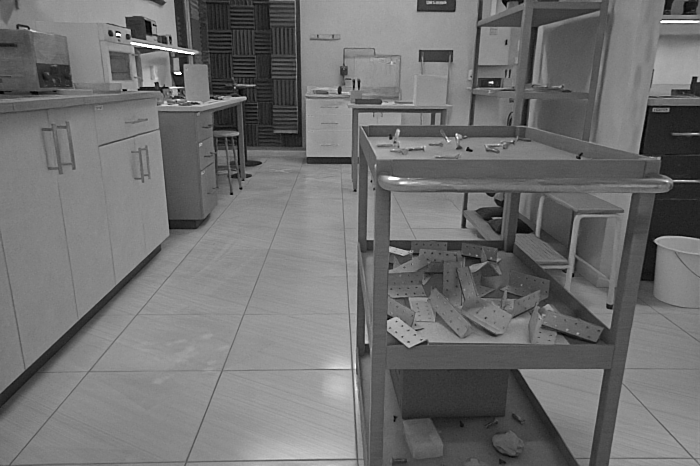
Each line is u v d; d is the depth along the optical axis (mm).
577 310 1116
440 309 1029
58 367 1856
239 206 4174
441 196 4603
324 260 2959
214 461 1412
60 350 1969
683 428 1570
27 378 1770
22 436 1505
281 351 1973
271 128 6613
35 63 2042
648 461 1431
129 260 2487
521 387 1448
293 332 2120
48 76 2100
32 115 1699
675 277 2378
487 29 6269
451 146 1241
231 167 5160
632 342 2073
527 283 1232
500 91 2808
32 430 1530
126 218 2450
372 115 6080
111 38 2464
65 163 1877
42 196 1755
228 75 6405
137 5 4201
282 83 6334
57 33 2375
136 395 1696
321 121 6086
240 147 5100
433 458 1174
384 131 1432
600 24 2464
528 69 3377
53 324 1825
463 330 996
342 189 4855
